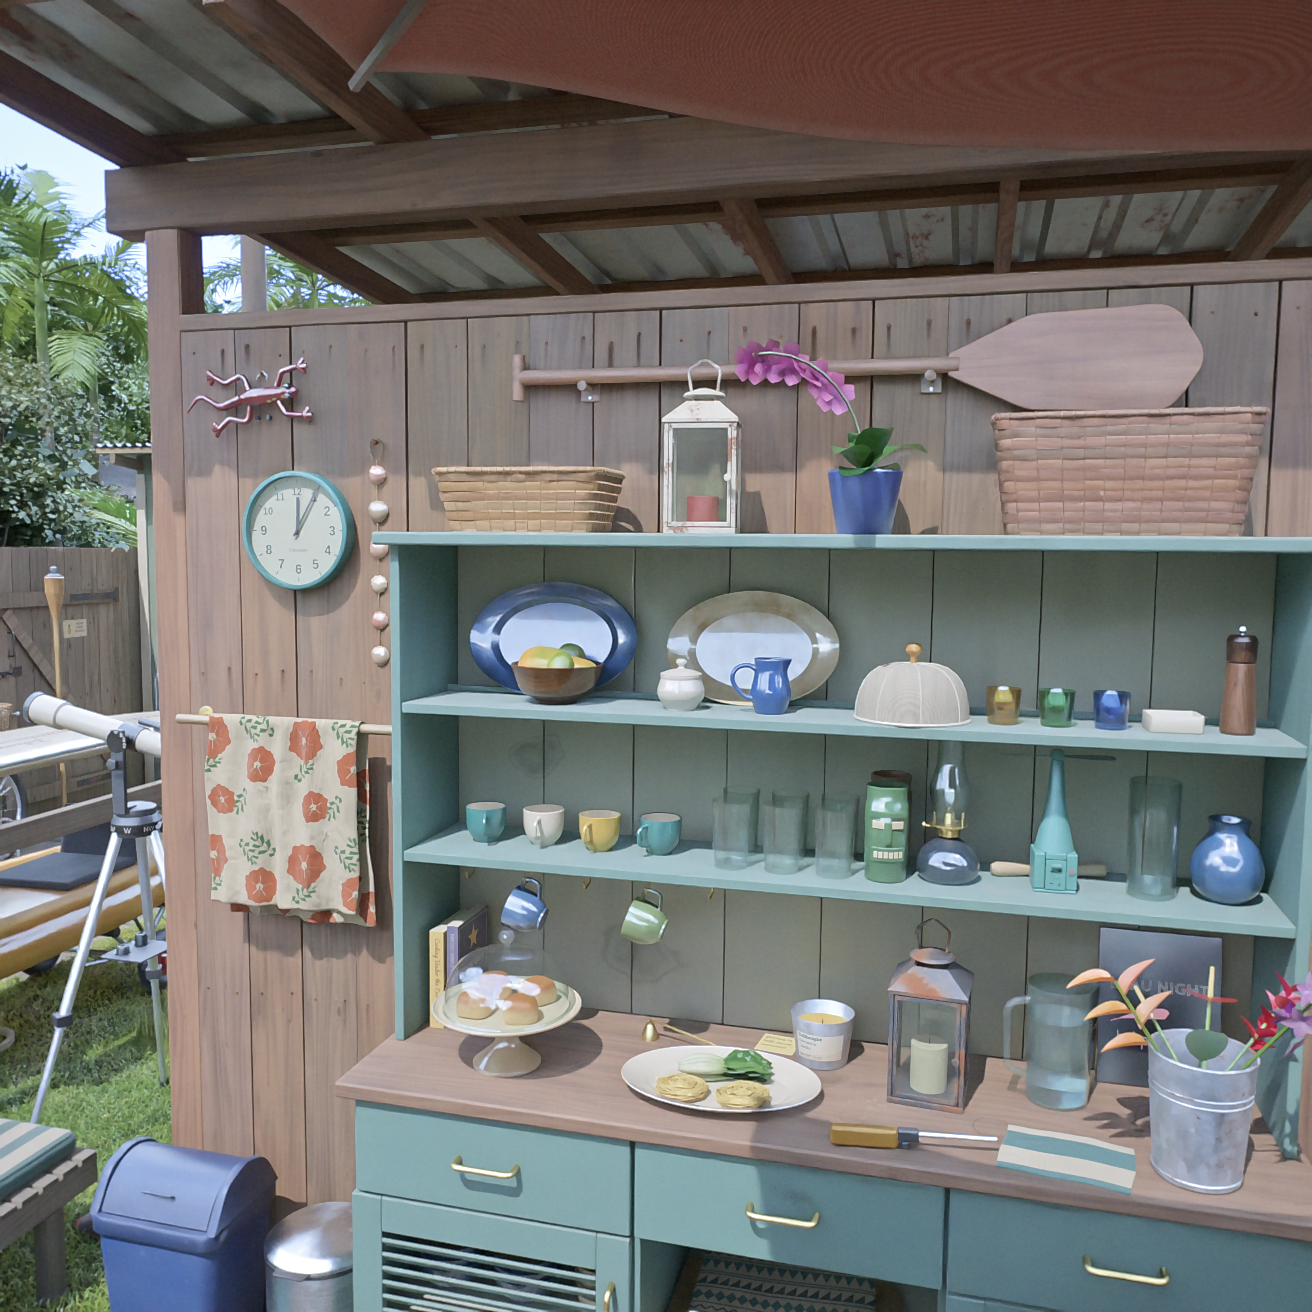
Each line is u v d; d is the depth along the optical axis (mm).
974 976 2232
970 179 2188
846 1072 2162
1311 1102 2107
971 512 2176
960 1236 1840
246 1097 2720
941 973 2024
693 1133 1933
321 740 2487
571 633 2361
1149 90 782
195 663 2654
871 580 2218
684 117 2258
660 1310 2170
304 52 2116
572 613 2370
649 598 2338
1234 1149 1752
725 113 930
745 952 2349
